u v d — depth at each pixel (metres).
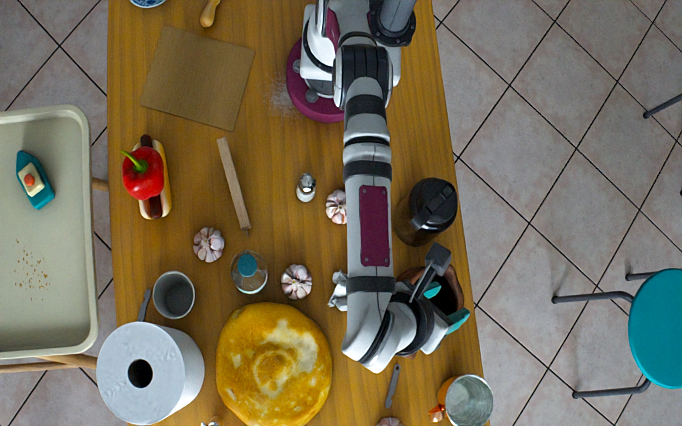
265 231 1.252
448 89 2.219
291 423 1.148
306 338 1.193
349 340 0.685
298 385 1.166
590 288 2.197
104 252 1.833
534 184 2.225
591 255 2.223
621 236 2.267
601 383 2.136
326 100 1.288
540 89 2.307
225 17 1.320
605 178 2.298
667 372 1.717
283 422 1.143
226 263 1.221
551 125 2.289
